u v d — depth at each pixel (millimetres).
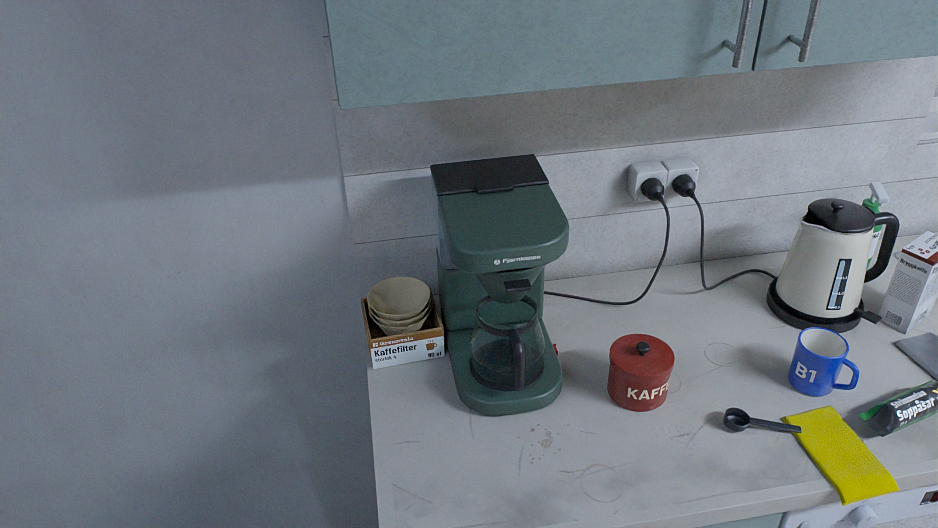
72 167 1268
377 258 1468
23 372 1500
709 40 966
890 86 1427
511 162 1277
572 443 1199
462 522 1082
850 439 1175
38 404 1553
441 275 1318
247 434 1699
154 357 1531
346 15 875
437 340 1356
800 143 1470
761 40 978
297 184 1356
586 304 1498
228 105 1251
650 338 1271
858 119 1459
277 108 1268
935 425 1197
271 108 1266
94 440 1636
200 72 1211
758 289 1517
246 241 1408
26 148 1236
